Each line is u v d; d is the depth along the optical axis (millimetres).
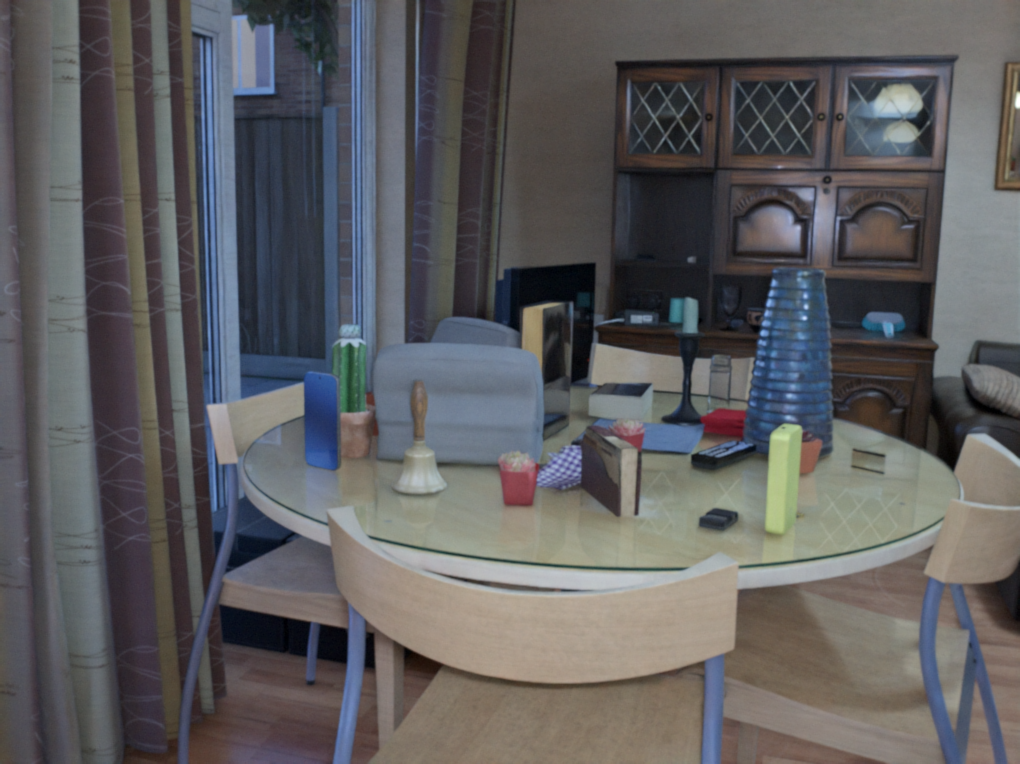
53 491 1826
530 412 1503
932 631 1261
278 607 1800
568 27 4234
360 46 3577
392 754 1250
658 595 977
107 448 1917
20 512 1711
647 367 2726
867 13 3873
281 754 2041
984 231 3874
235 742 2082
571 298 3688
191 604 2116
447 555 1147
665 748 1262
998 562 1280
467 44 3614
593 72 4234
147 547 1934
